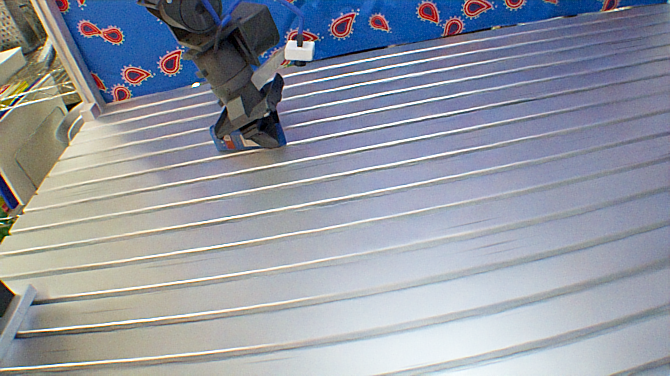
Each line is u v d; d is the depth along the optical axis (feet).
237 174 2.031
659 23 2.679
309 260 1.535
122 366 1.296
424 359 1.176
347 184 1.840
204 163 2.118
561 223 1.493
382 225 1.623
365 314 1.326
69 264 1.659
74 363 1.274
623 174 1.630
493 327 1.222
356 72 2.657
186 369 1.232
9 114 3.708
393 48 2.859
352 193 1.790
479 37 2.813
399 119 2.176
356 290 1.408
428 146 1.967
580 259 1.357
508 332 1.200
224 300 1.435
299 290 1.434
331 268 1.493
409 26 2.836
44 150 4.214
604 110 1.983
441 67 2.551
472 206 1.631
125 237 1.777
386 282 1.413
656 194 1.565
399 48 2.845
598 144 1.797
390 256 1.499
